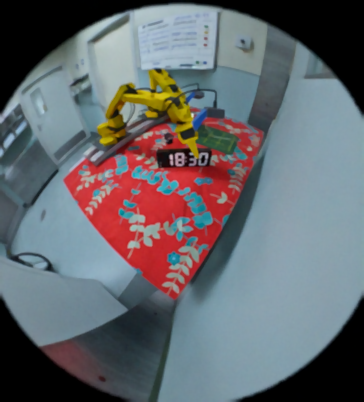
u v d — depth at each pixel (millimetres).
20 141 739
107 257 1073
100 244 1133
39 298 202
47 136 1349
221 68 508
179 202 327
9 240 886
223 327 129
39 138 1146
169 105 226
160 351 177
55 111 1189
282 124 365
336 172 62
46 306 206
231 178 369
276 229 176
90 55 528
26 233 1069
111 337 145
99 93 1196
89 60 598
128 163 402
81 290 572
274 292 95
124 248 267
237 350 66
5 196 757
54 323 166
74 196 339
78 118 1799
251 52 292
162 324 348
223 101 736
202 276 600
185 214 311
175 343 210
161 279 237
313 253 71
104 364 59
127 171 383
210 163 399
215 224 298
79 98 1394
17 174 814
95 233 1188
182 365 99
